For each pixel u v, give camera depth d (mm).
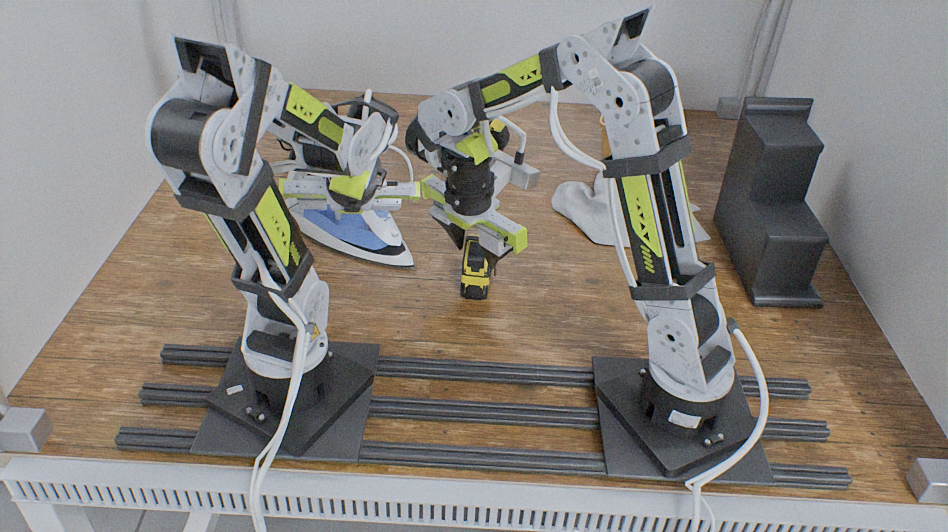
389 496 809
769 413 925
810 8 1357
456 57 1576
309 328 778
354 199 927
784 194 1108
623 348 1008
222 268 1111
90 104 1046
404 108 1573
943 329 924
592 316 1059
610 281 1126
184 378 930
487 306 1067
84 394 902
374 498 806
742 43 1535
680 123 736
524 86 785
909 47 1032
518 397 929
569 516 813
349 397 862
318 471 829
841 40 1231
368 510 819
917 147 1000
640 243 766
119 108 1130
